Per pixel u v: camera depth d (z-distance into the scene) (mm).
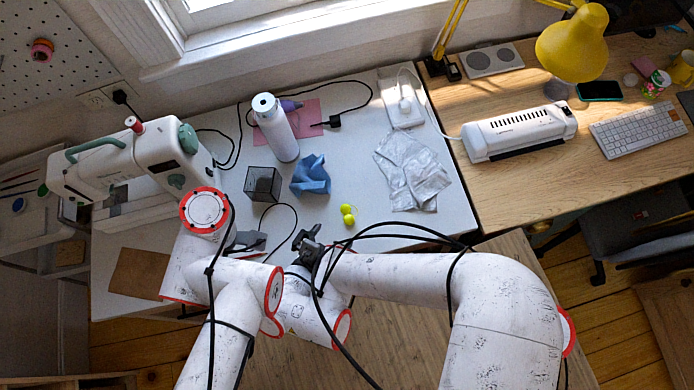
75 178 821
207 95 1164
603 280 1542
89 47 856
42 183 1113
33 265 1493
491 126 1024
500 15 1131
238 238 722
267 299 526
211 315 483
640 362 1436
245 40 976
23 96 922
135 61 964
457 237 1156
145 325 1696
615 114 1078
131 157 817
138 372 1603
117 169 827
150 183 1022
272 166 1095
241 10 977
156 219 1031
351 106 1150
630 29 1021
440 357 864
